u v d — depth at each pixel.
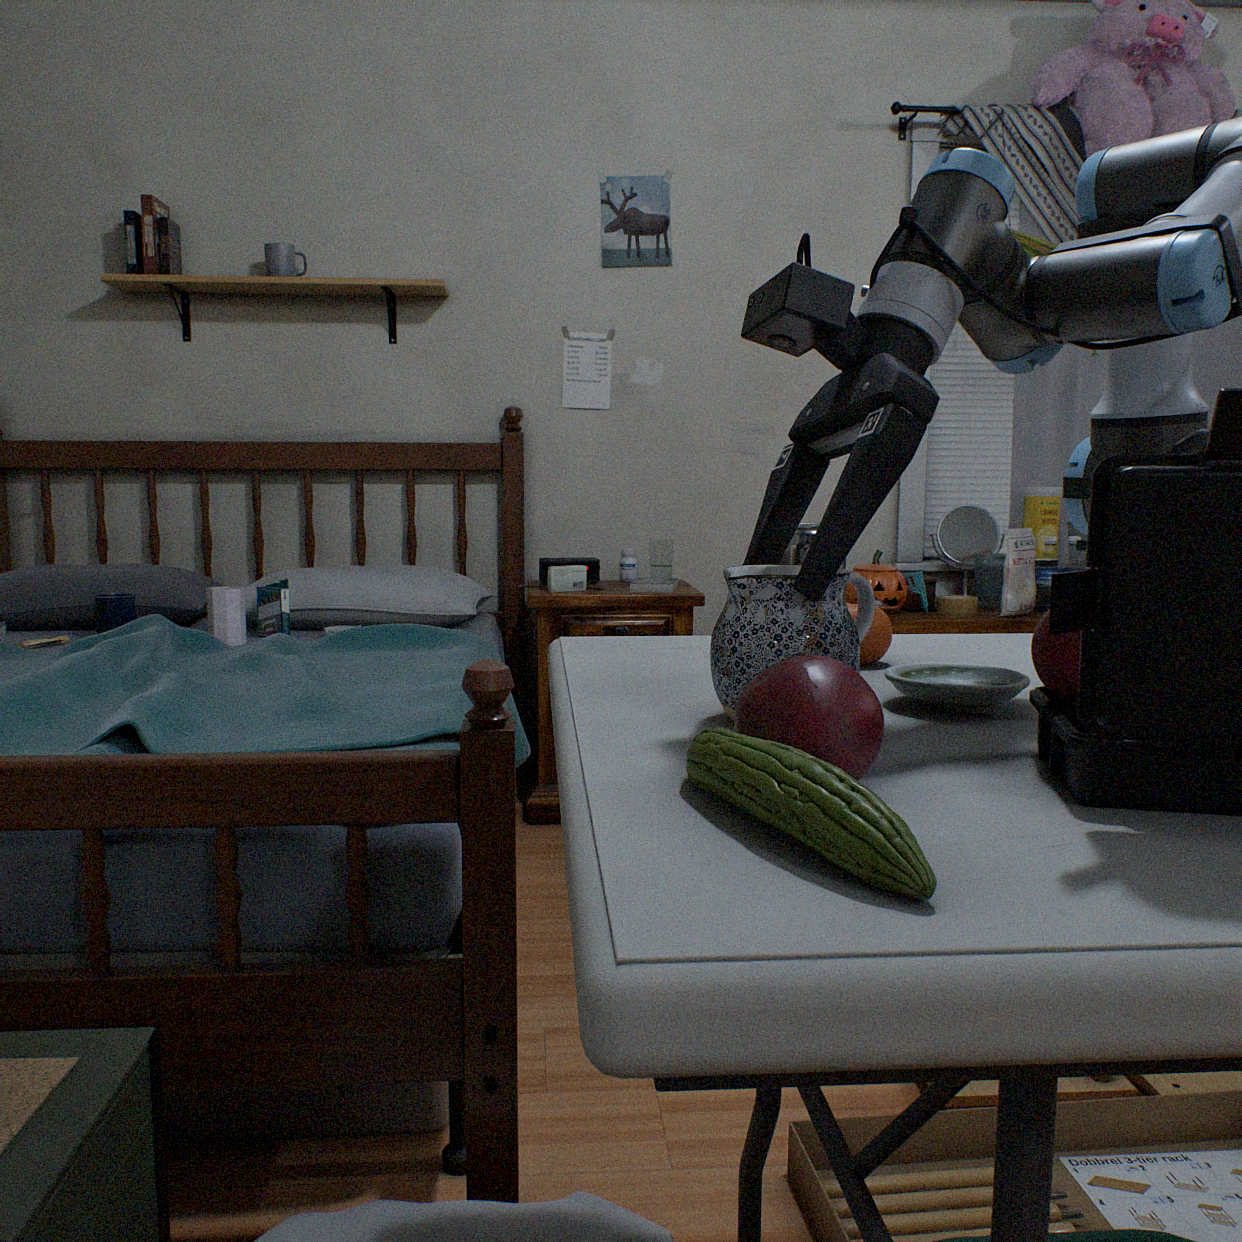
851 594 2.894
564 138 3.102
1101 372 3.183
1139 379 0.900
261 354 3.122
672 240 3.160
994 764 0.615
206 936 1.292
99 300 3.073
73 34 2.979
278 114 3.041
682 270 3.173
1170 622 0.484
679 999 0.359
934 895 0.423
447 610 2.653
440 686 1.860
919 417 0.668
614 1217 1.139
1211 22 2.975
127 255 2.940
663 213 3.148
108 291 3.071
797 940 0.382
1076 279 0.731
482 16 3.045
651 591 2.820
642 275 3.167
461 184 3.099
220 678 2.030
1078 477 0.942
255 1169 1.431
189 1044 1.246
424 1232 1.090
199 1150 1.471
